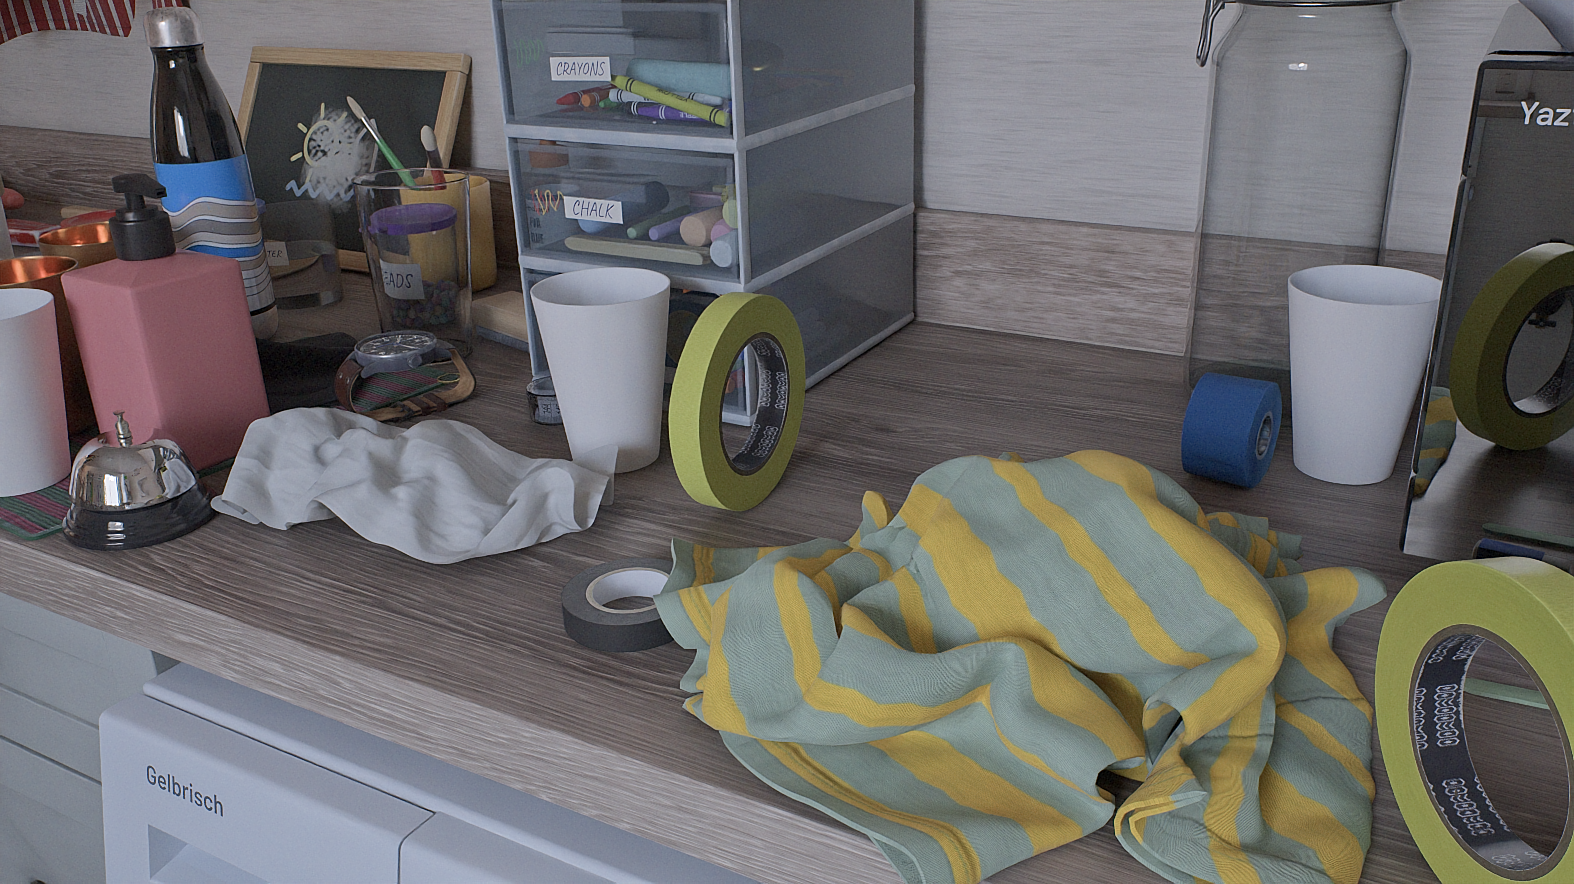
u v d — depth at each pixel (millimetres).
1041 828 484
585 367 781
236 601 683
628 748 553
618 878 576
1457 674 468
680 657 618
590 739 560
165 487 750
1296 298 745
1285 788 505
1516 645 412
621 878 575
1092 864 479
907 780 520
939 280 1066
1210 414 752
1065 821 491
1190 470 773
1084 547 542
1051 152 1002
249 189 1048
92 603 732
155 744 692
